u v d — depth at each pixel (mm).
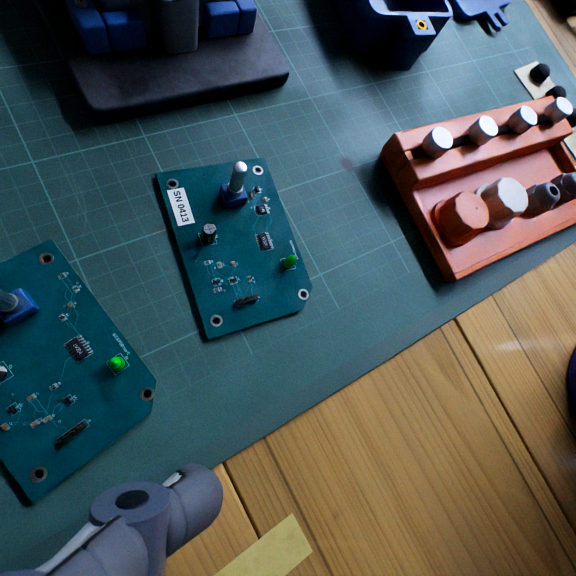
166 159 171
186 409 146
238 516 143
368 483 162
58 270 143
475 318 204
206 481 100
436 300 196
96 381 137
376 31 216
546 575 176
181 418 144
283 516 148
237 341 159
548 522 184
